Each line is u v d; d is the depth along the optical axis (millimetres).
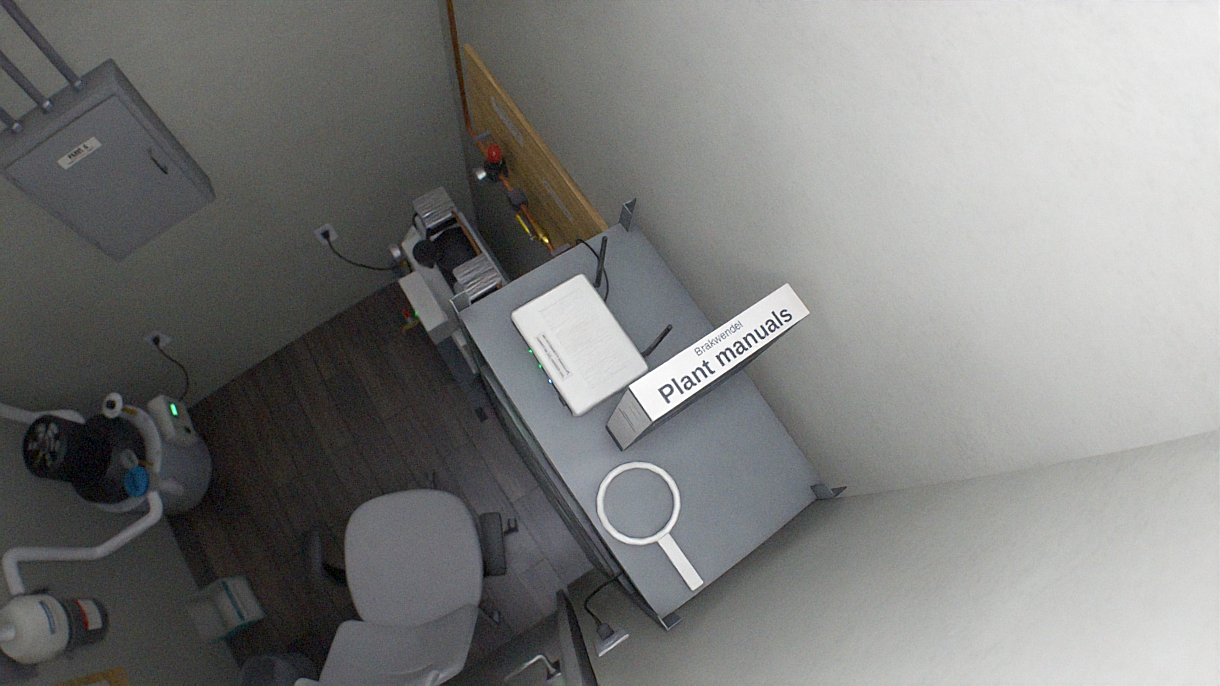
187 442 1858
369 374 2477
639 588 874
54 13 741
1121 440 425
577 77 986
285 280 2063
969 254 494
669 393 675
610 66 869
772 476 958
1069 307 421
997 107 388
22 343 1295
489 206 2216
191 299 1759
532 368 957
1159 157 292
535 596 2299
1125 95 293
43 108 837
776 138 647
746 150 709
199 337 1959
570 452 925
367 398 2444
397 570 1769
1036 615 336
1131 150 309
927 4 387
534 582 2316
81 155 958
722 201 824
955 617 411
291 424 2355
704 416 974
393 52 1482
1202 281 302
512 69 1227
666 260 1101
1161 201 306
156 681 1475
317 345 2478
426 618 1716
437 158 2054
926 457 712
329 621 2132
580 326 949
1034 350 477
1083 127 333
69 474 1356
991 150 415
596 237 1046
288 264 1995
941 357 599
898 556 600
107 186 1075
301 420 2368
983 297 505
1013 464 570
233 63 1163
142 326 1674
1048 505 454
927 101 444
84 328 1466
